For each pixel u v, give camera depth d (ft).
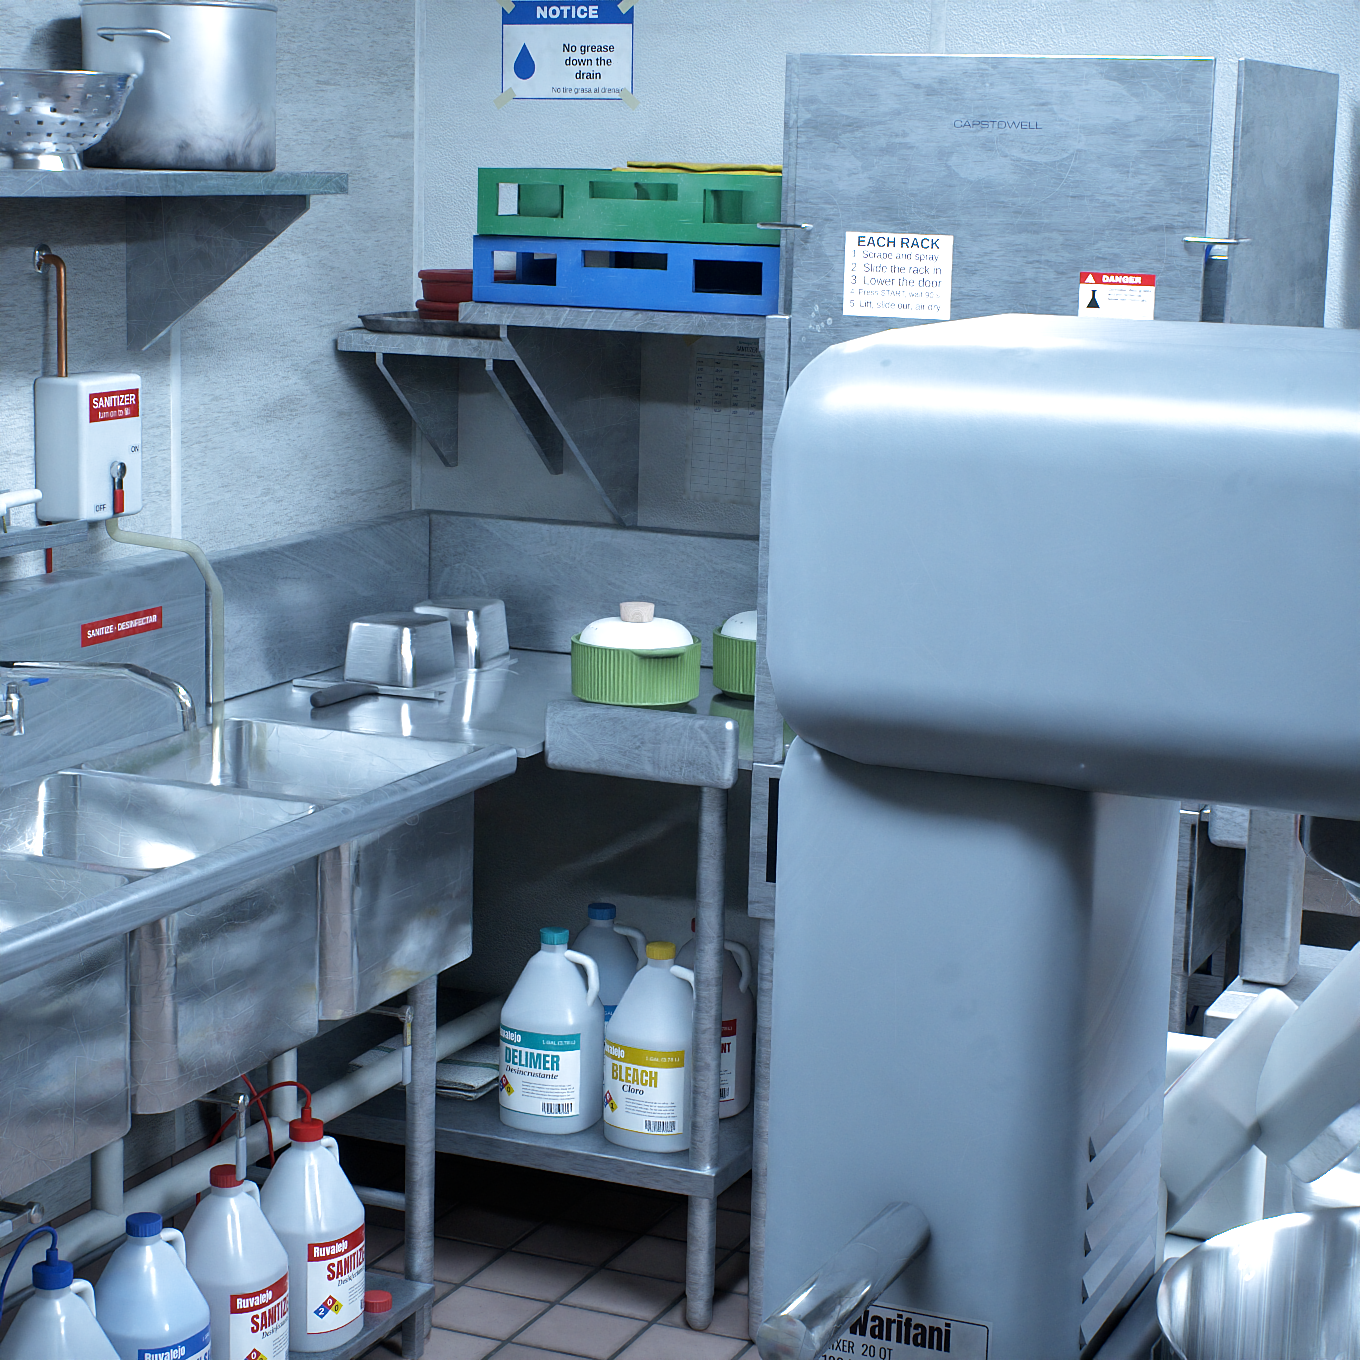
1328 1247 4.708
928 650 3.963
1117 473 3.822
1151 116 12.276
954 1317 4.204
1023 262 12.591
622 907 16.519
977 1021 4.123
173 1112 14.892
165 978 11.299
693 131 15.639
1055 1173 4.153
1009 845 4.064
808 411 4.017
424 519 16.316
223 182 12.553
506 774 13.518
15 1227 10.561
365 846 12.639
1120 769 3.918
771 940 13.576
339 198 15.572
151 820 12.705
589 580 16.045
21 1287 11.670
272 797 12.465
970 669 3.943
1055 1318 4.201
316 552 15.257
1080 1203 4.218
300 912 12.175
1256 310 12.821
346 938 12.602
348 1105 14.018
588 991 14.380
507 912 16.820
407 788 12.674
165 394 14.222
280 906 12.020
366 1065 14.348
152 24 12.622
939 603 3.946
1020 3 14.830
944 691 3.967
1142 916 4.405
